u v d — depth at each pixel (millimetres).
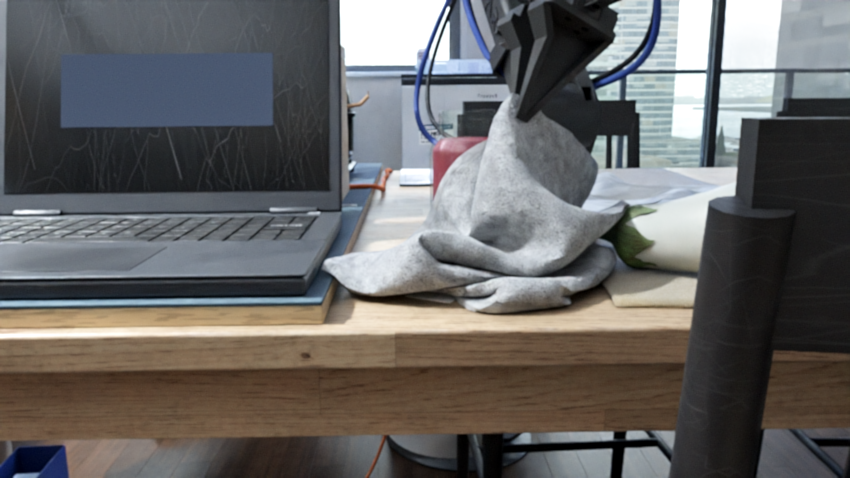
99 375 467
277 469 1643
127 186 635
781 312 221
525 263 455
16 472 1118
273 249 481
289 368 405
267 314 410
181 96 638
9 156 635
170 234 541
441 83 2869
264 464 1666
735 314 218
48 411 472
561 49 491
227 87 639
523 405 476
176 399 471
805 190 213
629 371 472
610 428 481
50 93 638
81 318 409
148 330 404
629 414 479
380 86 3447
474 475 1609
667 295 455
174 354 402
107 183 634
